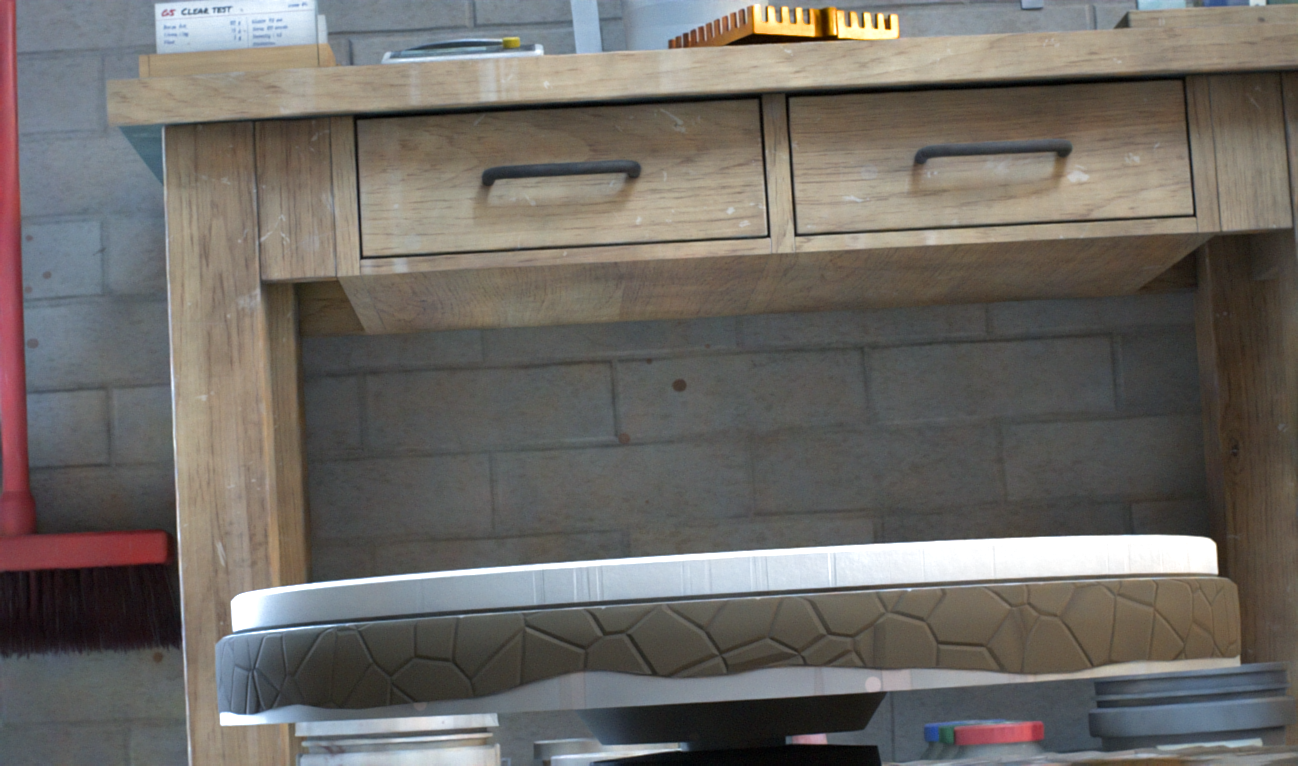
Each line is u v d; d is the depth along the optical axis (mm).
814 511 2789
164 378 2784
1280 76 2404
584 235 2373
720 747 941
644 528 2783
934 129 2389
